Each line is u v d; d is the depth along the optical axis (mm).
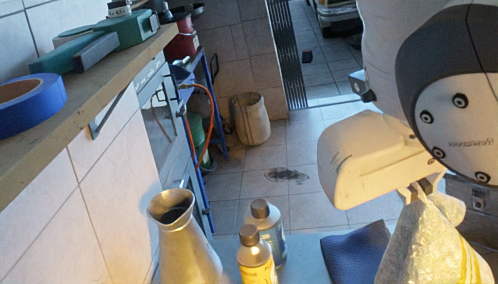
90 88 392
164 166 1299
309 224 1855
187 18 2361
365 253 665
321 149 348
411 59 184
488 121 148
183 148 1525
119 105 766
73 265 520
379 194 343
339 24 4267
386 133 324
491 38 149
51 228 497
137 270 689
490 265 1334
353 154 315
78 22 680
